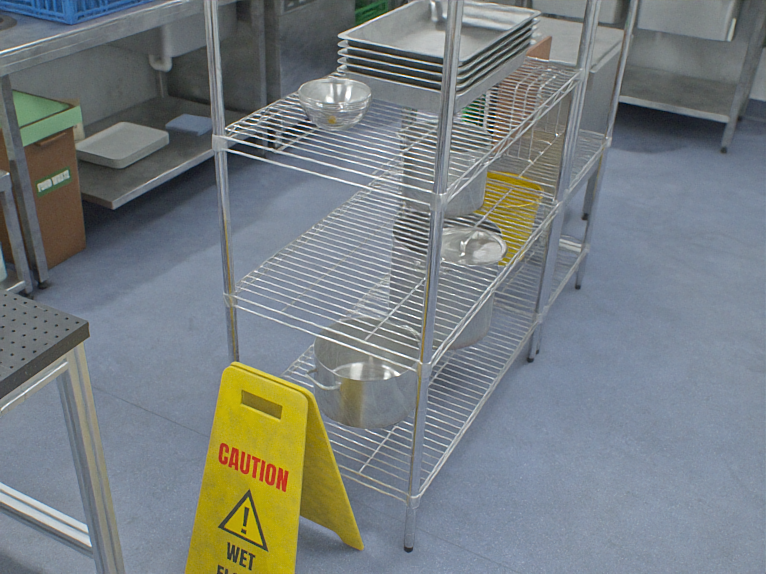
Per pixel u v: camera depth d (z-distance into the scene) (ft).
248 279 10.403
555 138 9.377
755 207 12.740
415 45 6.932
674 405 8.660
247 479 5.812
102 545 5.837
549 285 8.820
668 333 9.772
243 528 5.926
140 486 7.408
